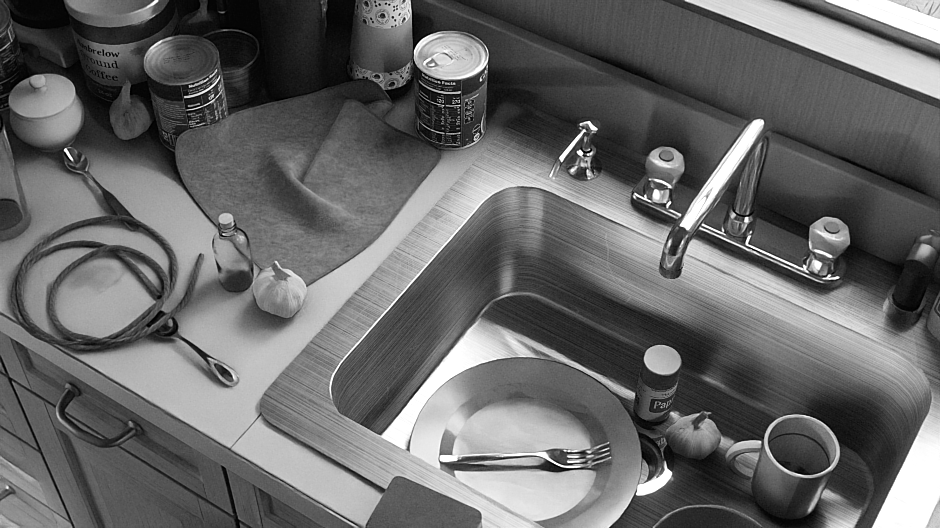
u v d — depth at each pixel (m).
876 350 1.391
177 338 1.368
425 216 1.494
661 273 1.249
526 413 1.528
